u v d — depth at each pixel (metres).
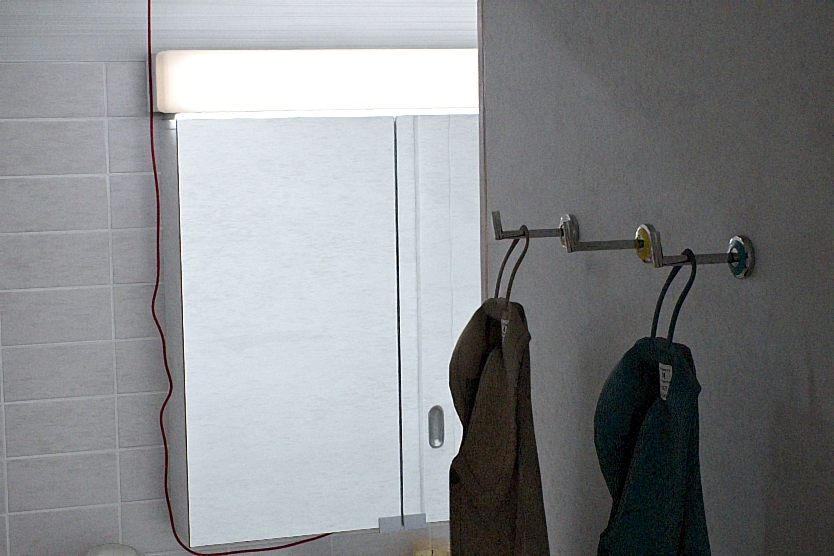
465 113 3.237
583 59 1.592
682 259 1.323
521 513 1.600
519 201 1.745
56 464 3.171
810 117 1.249
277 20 3.240
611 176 1.551
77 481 3.187
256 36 3.229
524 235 1.615
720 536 1.401
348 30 3.288
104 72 3.139
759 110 1.313
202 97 3.035
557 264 1.668
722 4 1.356
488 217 1.824
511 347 1.570
